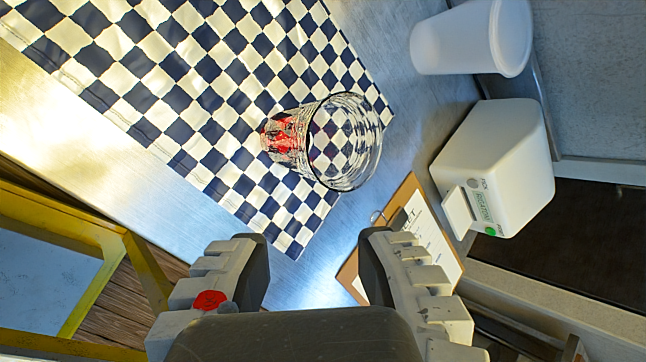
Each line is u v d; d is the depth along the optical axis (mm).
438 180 589
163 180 319
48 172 264
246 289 95
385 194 527
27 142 254
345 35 437
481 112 619
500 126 562
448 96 605
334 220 465
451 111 617
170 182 323
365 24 457
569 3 505
